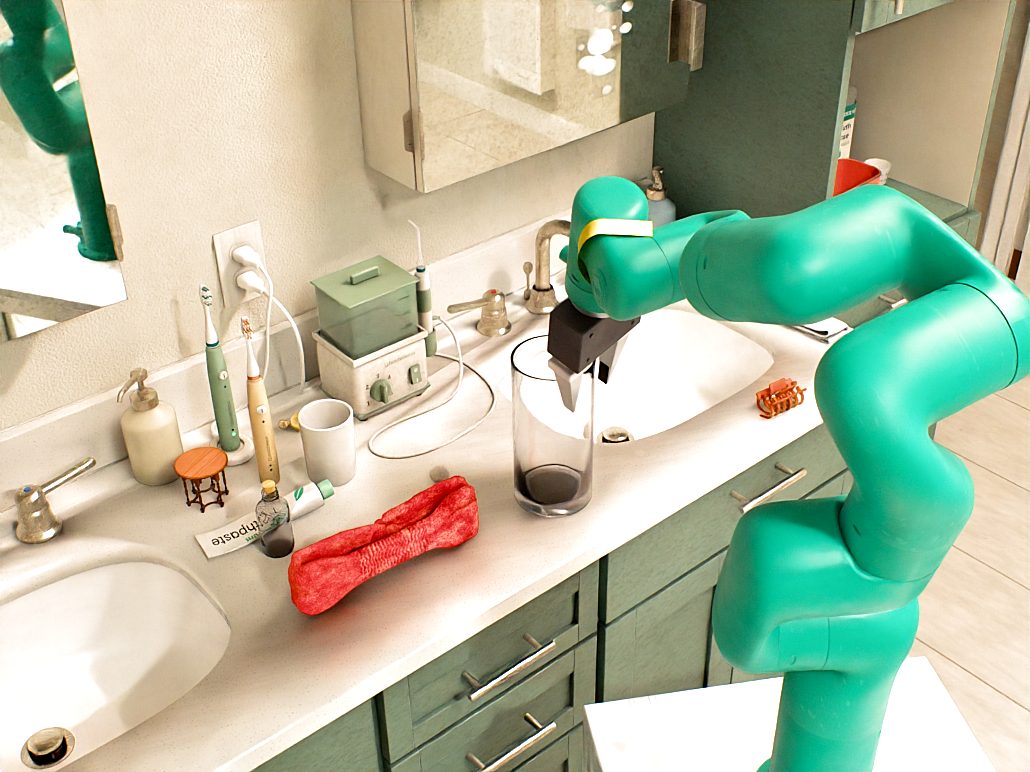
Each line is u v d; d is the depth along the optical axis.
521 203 1.957
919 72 2.138
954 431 3.129
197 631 1.514
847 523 0.932
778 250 0.892
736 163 1.968
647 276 1.128
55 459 1.571
